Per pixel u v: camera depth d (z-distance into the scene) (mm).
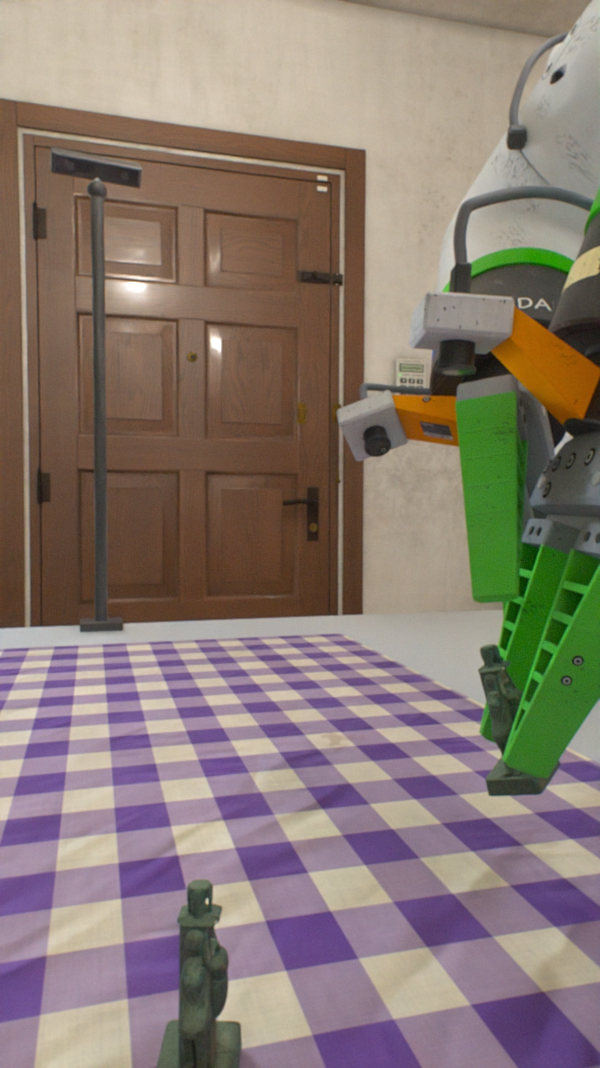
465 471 348
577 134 433
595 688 295
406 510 2623
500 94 2663
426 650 958
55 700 700
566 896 350
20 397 2280
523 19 2603
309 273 2505
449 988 283
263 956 302
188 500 2431
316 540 2540
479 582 328
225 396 2453
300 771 511
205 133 2396
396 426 476
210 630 1110
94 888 356
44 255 2298
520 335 310
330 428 2544
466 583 2691
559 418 333
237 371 2460
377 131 2553
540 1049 253
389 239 2576
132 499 2387
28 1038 258
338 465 2530
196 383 2426
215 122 2415
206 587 2461
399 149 2575
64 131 2291
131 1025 263
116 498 2375
